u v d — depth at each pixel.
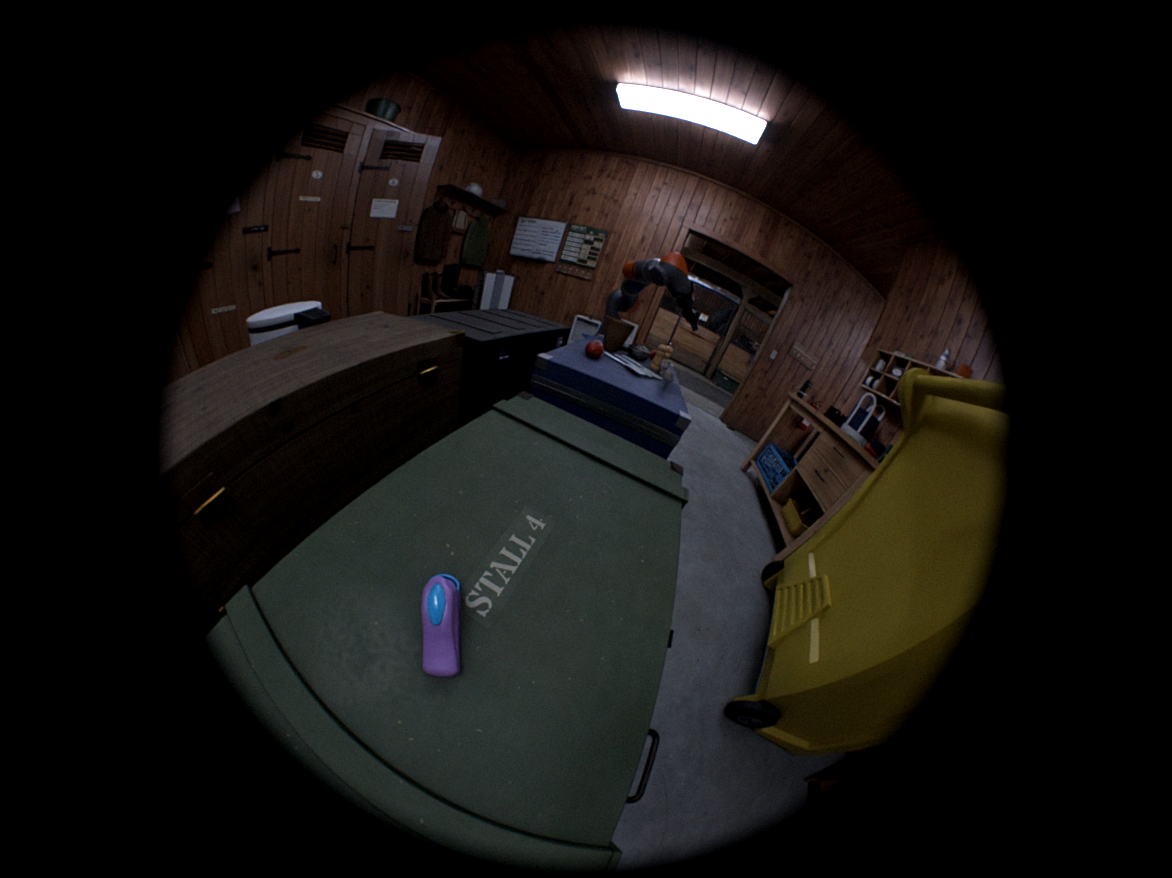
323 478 0.331
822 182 0.624
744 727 0.380
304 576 0.150
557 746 0.128
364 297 1.159
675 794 0.205
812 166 0.546
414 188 0.829
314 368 0.279
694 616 0.776
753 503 1.607
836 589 0.449
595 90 0.615
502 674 0.182
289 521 0.248
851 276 1.362
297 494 0.266
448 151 1.116
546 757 0.115
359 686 0.103
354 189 0.569
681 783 0.236
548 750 0.122
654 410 0.710
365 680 0.112
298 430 0.249
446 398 0.714
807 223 1.252
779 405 2.595
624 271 1.111
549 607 0.267
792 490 1.355
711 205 1.671
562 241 2.418
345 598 0.166
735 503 1.525
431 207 1.485
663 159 1.446
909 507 0.299
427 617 0.168
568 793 0.082
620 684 0.202
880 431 0.890
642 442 0.777
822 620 0.417
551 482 0.452
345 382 0.329
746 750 0.300
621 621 0.275
